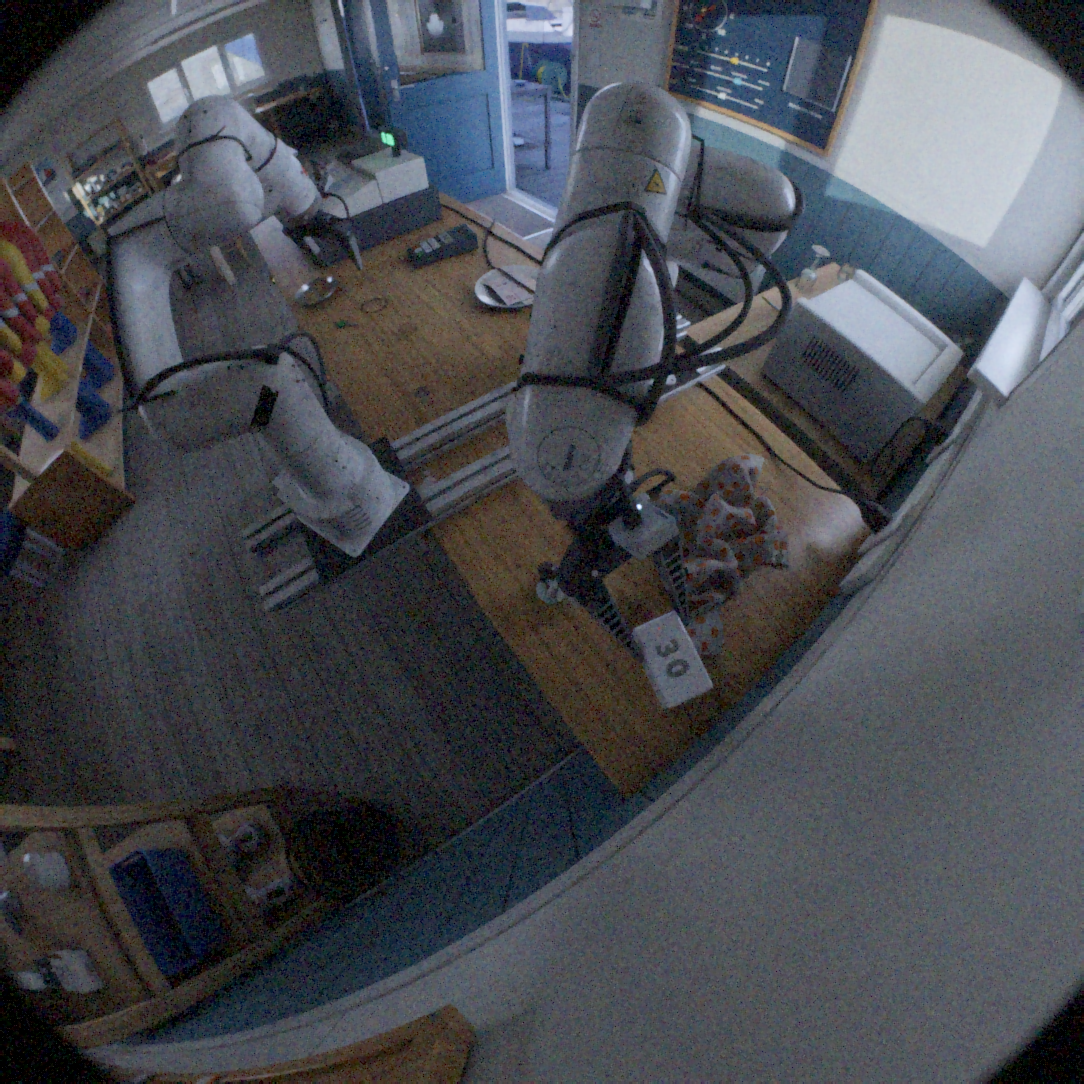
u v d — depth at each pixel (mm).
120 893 533
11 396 939
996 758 111
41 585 1479
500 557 589
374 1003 258
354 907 898
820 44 769
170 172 3429
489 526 608
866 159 1020
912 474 794
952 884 82
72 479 1344
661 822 338
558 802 713
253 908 709
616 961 179
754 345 207
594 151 204
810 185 1280
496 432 679
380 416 698
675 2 970
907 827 126
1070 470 190
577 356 216
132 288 260
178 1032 241
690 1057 86
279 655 1413
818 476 647
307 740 1290
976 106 527
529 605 560
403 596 1514
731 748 375
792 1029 75
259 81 3215
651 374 209
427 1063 112
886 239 1178
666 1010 120
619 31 1283
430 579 1541
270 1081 108
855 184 1126
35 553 1580
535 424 236
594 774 737
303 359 400
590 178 211
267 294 2389
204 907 631
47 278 1243
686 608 413
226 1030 247
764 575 575
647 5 1054
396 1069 119
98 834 1030
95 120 1946
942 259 1038
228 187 251
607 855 337
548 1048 127
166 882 583
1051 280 664
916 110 724
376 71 2894
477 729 1324
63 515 1398
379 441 618
